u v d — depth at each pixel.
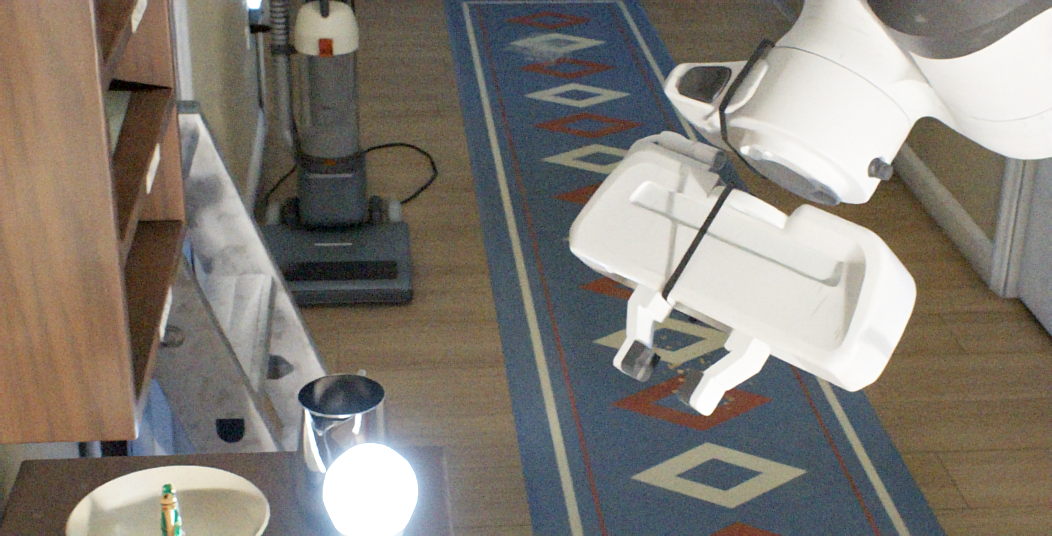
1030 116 0.819
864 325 0.815
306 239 3.447
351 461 1.066
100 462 1.275
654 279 0.894
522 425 2.915
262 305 2.147
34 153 0.805
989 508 2.702
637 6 5.431
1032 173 3.318
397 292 3.335
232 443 1.891
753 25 5.267
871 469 2.798
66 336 0.849
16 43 0.780
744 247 0.876
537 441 2.864
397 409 2.968
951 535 2.628
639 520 2.644
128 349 0.857
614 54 4.940
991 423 2.958
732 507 2.683
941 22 0.756
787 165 0.880
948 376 3.119
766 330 0.845
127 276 1.040
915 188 3.954
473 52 4.935
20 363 0.853
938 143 3.819
